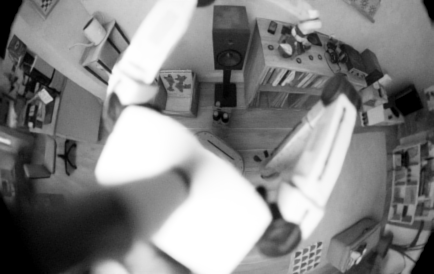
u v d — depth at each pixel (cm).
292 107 123.1
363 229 82.6
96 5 40.6
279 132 135.2
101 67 60.5
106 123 26.3
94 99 116.9
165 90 134.3
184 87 128.4
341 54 61.2
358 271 64.2
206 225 18.1
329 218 113.5
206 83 145.1
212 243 17.4
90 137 111.5
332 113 25.9
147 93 29.4
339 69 63.5
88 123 108.5
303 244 108.3
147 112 21.6
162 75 114.9
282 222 22.1
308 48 60.5
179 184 15.3
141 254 5.5
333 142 22.7
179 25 24.4
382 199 110.4
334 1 43.8
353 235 84.6
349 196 117.7
